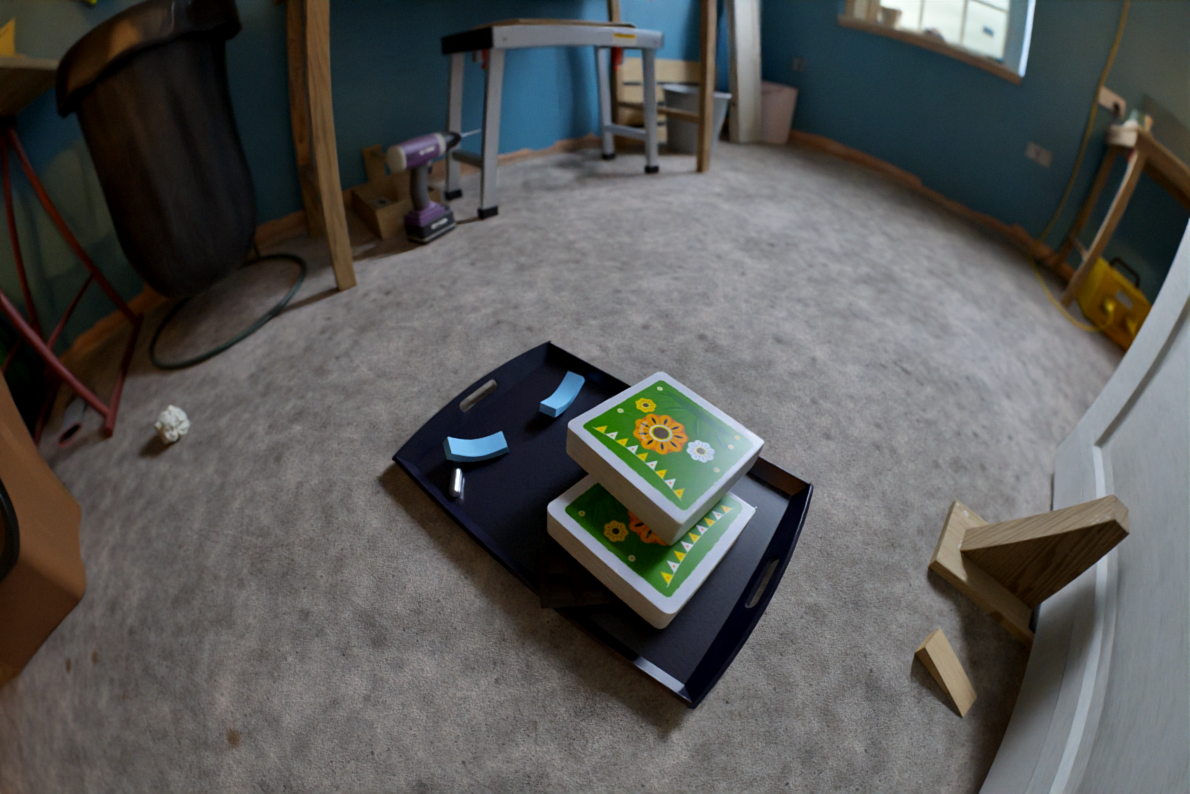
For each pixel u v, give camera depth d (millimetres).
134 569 332
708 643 355
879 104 1665
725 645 340
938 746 233
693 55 1763
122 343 719
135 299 782
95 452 458
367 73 980
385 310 769
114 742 149
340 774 239
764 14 1838
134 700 207
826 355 683
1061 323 861
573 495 421
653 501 376
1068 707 138
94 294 660
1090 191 887
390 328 725
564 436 546
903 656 319
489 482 492
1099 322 864
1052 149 1018
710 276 867
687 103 1506
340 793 225
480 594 396
